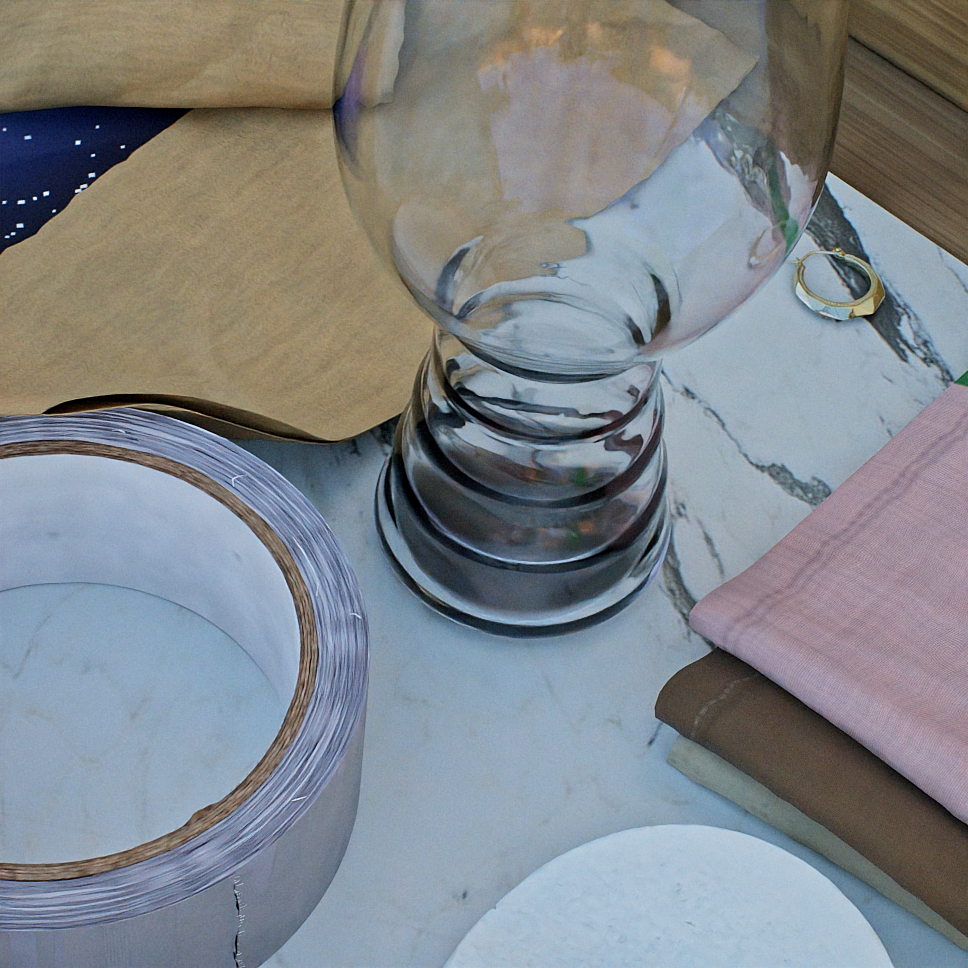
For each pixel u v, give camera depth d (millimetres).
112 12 550
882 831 442
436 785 463
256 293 533
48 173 549
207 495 450
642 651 485
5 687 468
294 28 552
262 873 411
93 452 454
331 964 438
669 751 467
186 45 549
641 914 436
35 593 481
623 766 469
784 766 451
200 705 469
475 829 457
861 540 493
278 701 471
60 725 464
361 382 518
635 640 487
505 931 434
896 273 555
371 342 527
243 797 412
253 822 409
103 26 549
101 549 475
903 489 503
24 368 513
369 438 513
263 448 508
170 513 461
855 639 474
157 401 465
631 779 467
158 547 471
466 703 474
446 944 442
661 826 443
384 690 475
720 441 520
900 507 499
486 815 460
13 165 550
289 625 445
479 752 468
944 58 586
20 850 447
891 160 580
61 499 463
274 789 413
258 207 548
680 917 436
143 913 397
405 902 447
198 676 473
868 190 573
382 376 520
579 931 435
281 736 419
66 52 547
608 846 442
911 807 450
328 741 419
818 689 462
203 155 556
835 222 563
